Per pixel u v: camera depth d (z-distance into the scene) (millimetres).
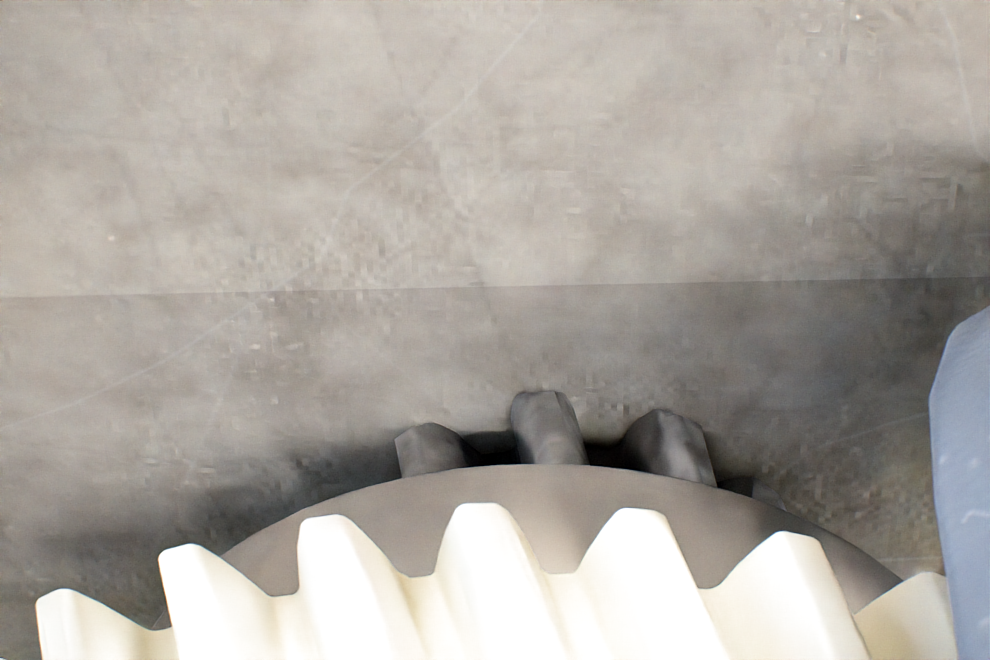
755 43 88
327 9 88
